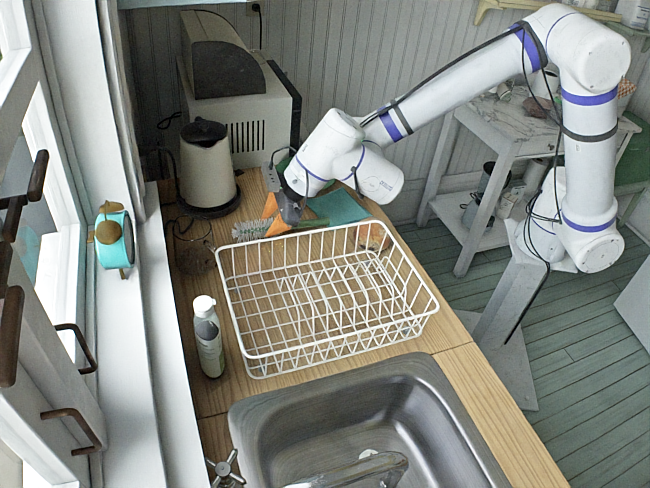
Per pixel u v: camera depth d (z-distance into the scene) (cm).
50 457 37.9
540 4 176.9
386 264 105.7
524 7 175.5
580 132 97.5
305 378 85.3
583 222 115.1
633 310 208.5
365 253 113.2
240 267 105.8
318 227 119.1
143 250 80.8
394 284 103.2
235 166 138.8
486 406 83.2
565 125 101.4
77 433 45.8
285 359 86.4
